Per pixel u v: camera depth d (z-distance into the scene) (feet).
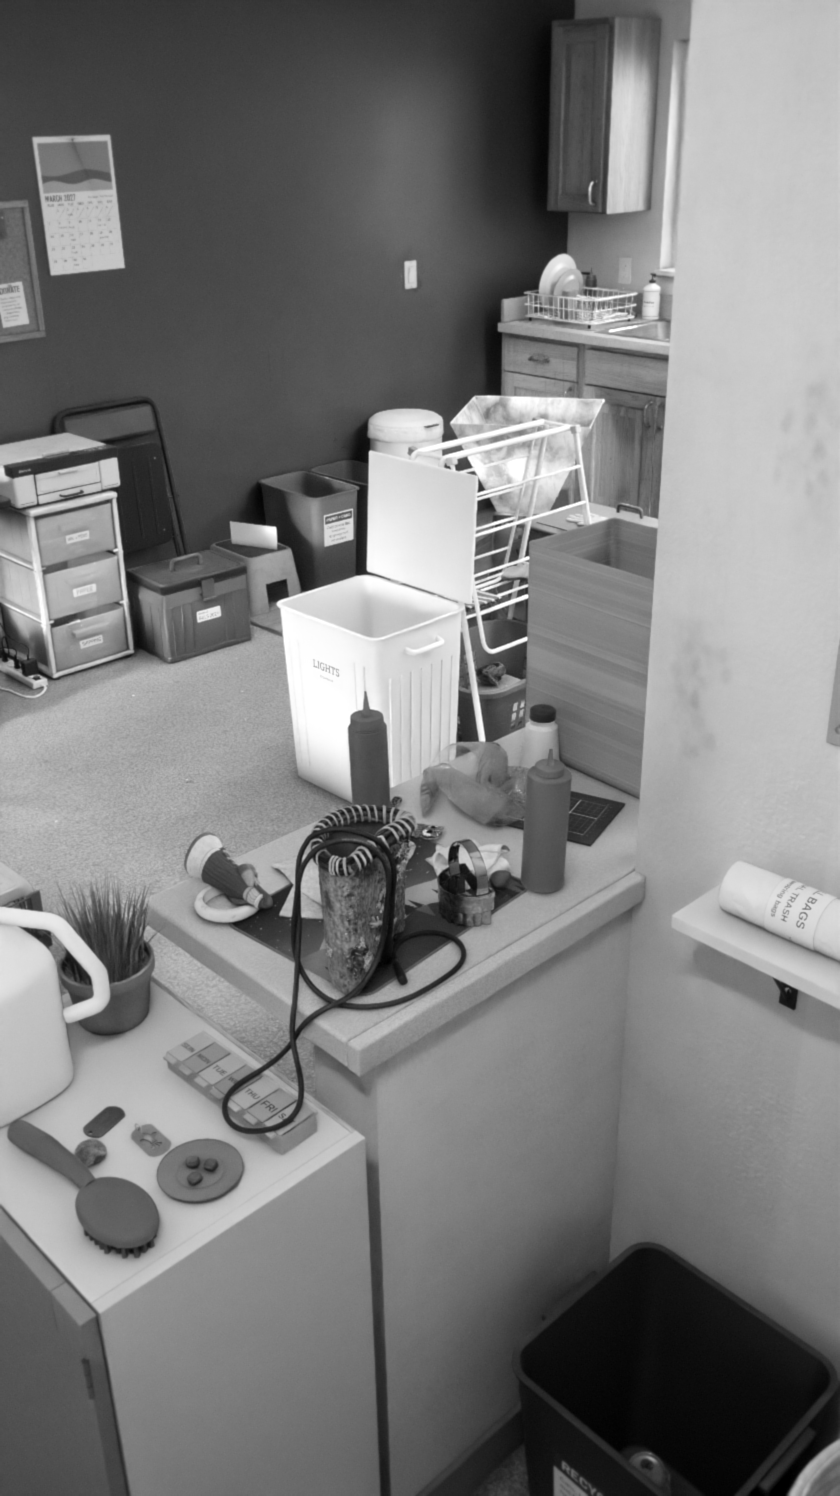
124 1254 4.207
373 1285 5.369
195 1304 4.325
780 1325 5.669
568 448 15.311
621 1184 6.413
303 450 18.569
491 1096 5.431
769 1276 5.855
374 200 18.082
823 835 4.894
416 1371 5.696
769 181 4.244
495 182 19.516
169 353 16.605
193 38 15.527
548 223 20.543
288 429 18.272
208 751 13.627
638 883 5.594
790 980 4.672
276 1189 4.472
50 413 15.738
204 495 17.640
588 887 5.545
